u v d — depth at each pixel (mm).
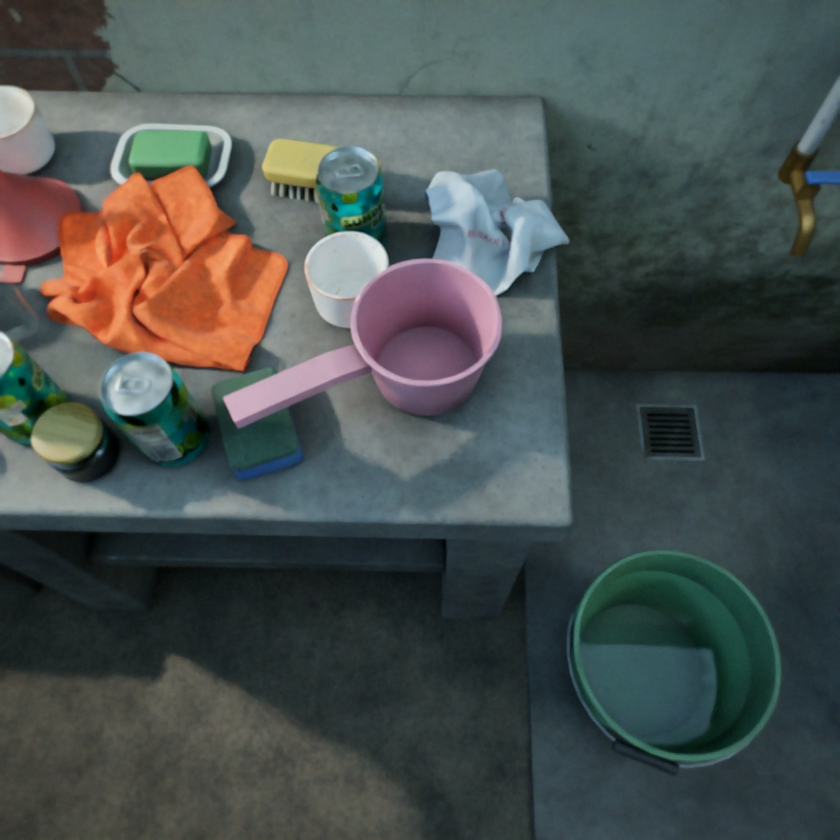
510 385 744
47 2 832
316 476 702
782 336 1419
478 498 691
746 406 1504
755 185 1061
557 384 744
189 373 753
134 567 1254
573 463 1452
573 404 1509
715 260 1216
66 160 881
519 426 724
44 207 800
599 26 842
